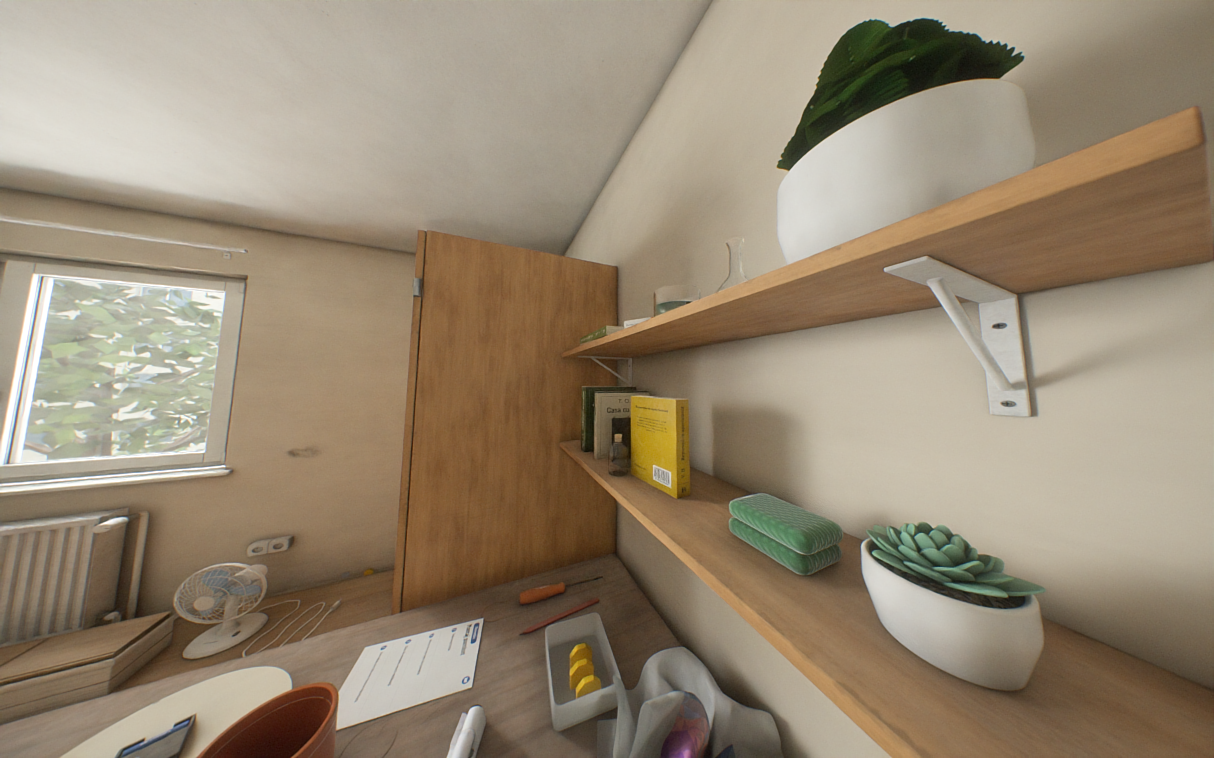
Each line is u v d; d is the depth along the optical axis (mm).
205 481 1344
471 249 792
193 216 1378
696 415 587
